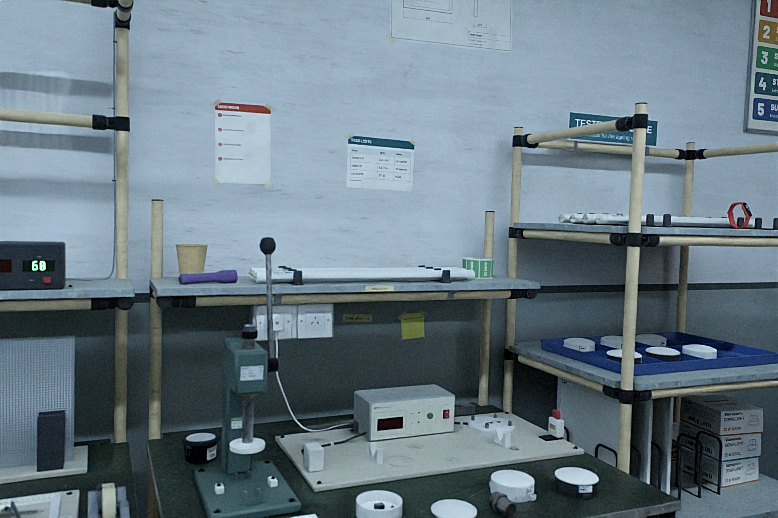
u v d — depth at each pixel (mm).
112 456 1537
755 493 1943
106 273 1666
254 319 1568
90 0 1407
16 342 1599
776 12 2519
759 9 2484
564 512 1310
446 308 2054
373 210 1938
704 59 2402
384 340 1978
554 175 2181
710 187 2455
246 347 1303
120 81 1584
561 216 1956
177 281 1579
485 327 2030
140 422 1721
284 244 1840
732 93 2467
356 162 1906
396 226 1970
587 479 1383
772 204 2587
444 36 1990
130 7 1433
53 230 1614
